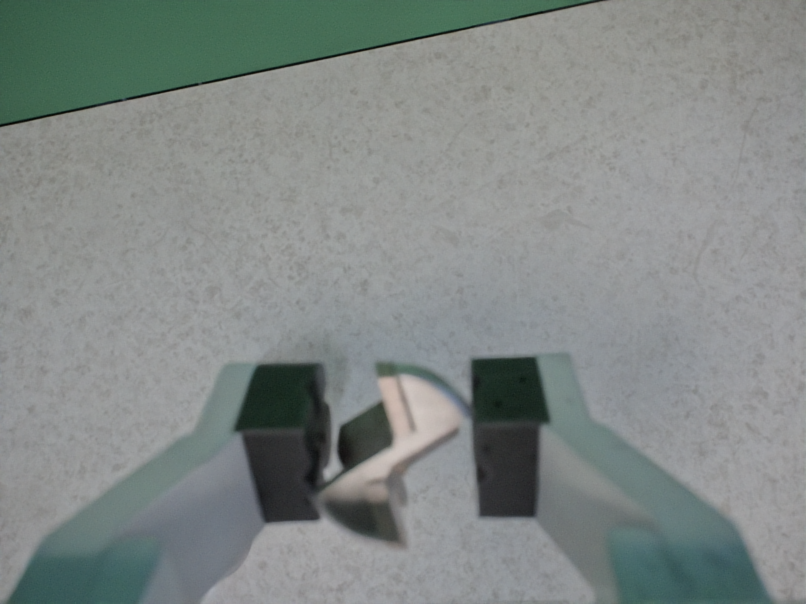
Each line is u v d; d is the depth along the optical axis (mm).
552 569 304
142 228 348
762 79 364
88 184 354
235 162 356
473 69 368
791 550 305
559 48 370
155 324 335
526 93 364
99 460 319
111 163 357
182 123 362
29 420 324
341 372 328
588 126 359
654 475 75
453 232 345
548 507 89
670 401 322
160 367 330
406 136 359
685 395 323
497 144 357
